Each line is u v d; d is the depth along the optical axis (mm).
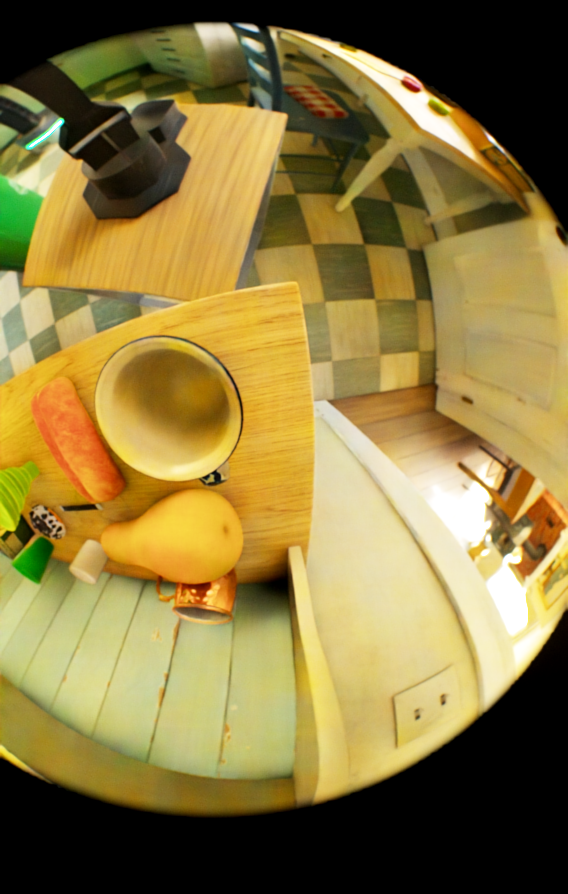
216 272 288
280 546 274
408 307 783
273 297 157
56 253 281
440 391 893
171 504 188
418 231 571
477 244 259
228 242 265
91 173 157
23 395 223
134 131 111
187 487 244
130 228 262
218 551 166
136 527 208
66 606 293
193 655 211
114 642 231
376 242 680
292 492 231
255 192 221
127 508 275
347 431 725
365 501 437
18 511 204
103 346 188
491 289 309
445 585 166
